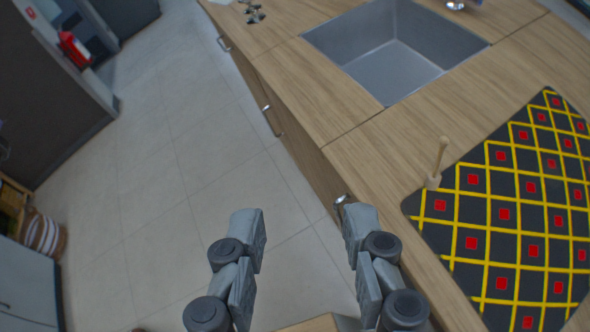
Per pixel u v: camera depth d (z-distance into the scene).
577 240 0.250
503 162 0.347
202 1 1.016
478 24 0.506
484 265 0.294
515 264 0.278
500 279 0.278
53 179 2.527
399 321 0.062
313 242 1.366
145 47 3.356
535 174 0.320
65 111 2.239
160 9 4.147
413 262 0.331
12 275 1.253
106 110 2.482
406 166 0.399
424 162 0.393
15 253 1.376
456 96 0.432
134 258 1.642
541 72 0.396
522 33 0.457
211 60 2.530
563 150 0.315
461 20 0.526
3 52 1.460
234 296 0.075
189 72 2.548
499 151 0.357
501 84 0.414
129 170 2.092
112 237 1.794
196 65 2.575
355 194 0.405
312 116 0.502
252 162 1.733
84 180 2.268
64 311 1.597
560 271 0.245
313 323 0.316
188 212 1.691
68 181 2.374
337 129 0.471
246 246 0.096
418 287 0.326
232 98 2.116
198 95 2.288
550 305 0.232
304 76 0.565
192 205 1.709
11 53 1.526
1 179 2.208
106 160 2.286
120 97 2.821
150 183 1.932
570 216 0.270
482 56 0.458
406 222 0.359
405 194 0.379
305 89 0.544
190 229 1.623
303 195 1.513
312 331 0.312
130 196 1.937
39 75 1.846
